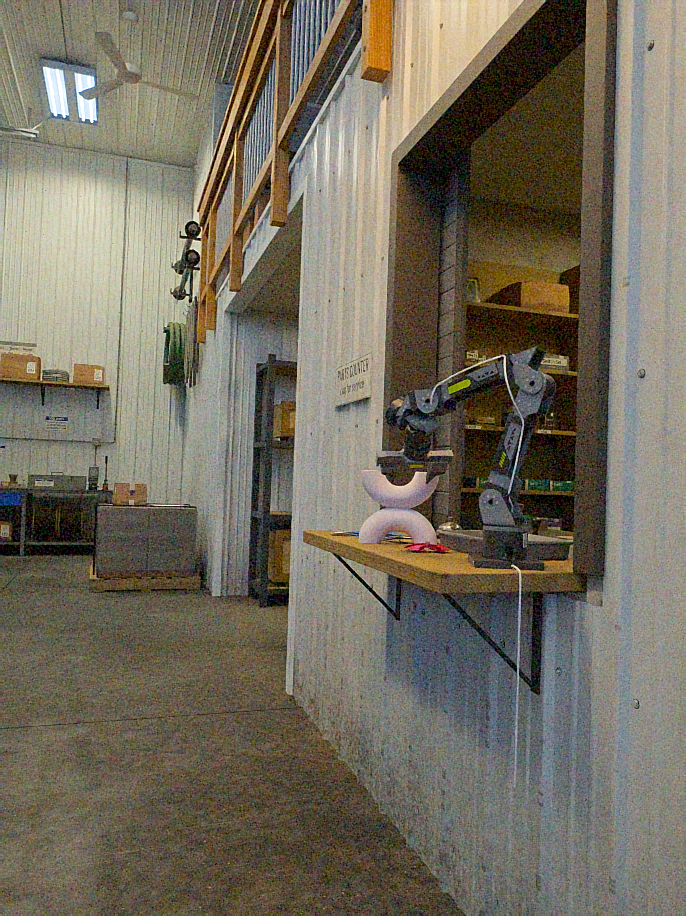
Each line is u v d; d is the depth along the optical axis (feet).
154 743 9.460
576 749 4.630
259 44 14.861
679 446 3.890
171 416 33.365
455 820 6.173
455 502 7.543
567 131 10.122
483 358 12.196
